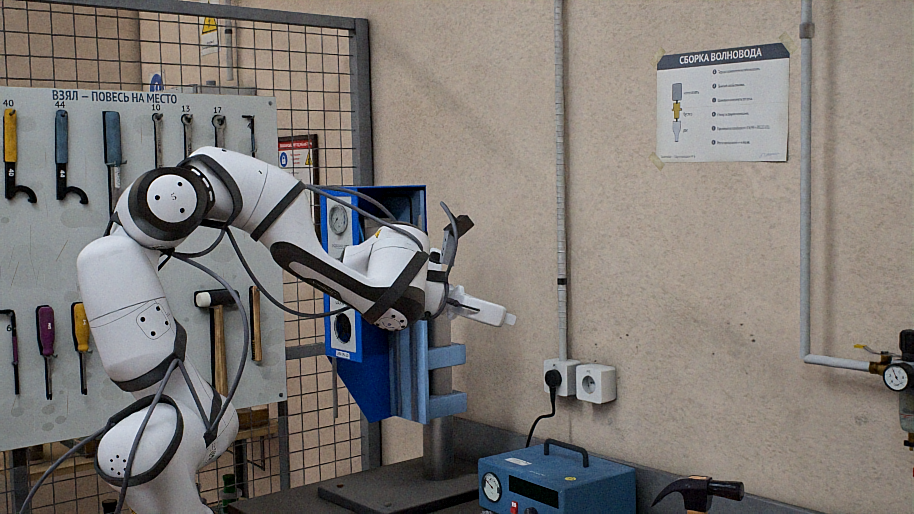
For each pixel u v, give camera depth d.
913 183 1.640
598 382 2.140
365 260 1.657
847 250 1.736
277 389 2.606
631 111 2.080
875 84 1.678
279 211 1.515
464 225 1.743
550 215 2.281
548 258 2.295
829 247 1.761
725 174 1.915
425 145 2.612
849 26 1.706
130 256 1.410
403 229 1.622
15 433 2.197
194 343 2.454
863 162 1.703
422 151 2.624
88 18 3.824
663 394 2.066
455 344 2.292
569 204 2.233
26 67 3.689
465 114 2.483
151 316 1.402
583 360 2.232
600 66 2.137
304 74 3.039
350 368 2.236
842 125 1.727
